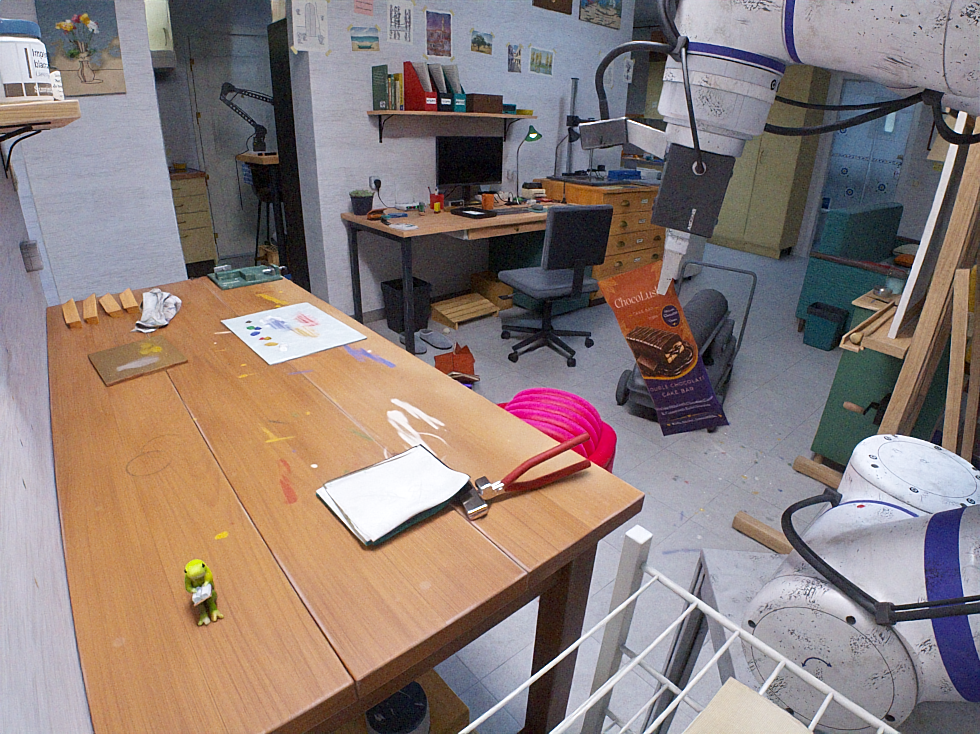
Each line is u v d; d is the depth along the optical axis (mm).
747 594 727
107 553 613
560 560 666
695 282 4795
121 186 2386
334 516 702
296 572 610
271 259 4045
